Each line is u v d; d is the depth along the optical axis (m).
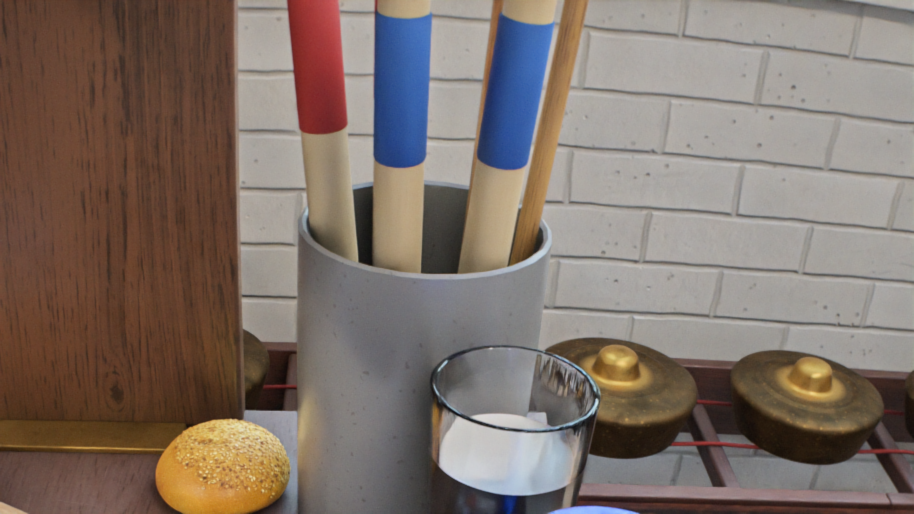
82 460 0.648
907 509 1.213
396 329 0.499
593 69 1.282
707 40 1.264
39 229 0.597
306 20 0.455
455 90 1.291
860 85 1.301
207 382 0.664
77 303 0.627
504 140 0.456
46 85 0.549
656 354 1.315
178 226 0.603
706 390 1.449
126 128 0.567
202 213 0.599
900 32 1.260
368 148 1.330
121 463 0.648
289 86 1.277
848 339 1.525
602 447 1.229
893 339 1.528
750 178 1.374
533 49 0.430
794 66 1.286
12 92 0.549
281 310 1.458
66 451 0.653
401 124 0.445
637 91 1.301
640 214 1.400
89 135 0.567
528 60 0.433
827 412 1.237
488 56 0.524
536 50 0.431
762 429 1.258
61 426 0.668
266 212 1.373
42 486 0.625
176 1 0.528
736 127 1.332
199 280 0.623
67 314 0.631
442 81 1.284
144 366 0.655
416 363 0.509
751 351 1.531
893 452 1.297
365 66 1.268
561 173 1.362
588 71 1.284
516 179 0.471
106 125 0.565
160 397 0.668
